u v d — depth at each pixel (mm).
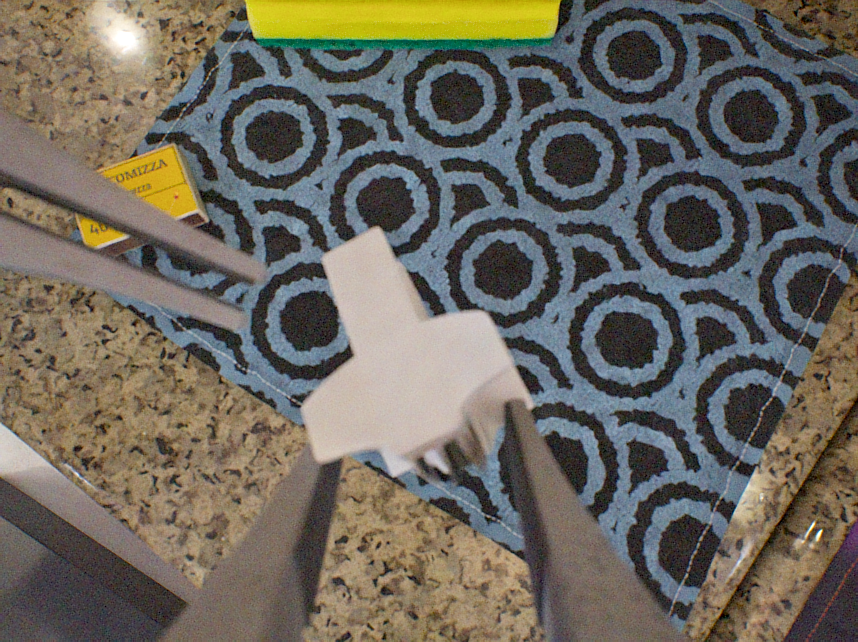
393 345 122
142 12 320
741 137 308
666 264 295
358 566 271
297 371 283
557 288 292
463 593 270
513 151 305
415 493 273
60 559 807
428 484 274
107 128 308
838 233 299
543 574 96
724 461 278
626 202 301
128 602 799
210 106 306
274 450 280
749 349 288
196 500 275
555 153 305
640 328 289
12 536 811
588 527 98
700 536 272
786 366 287
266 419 283
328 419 117
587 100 310
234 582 89
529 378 284
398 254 294
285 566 92
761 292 293
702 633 271
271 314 287
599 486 275
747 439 280
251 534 99
